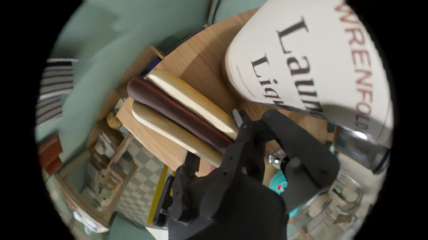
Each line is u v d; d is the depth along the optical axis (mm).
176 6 313
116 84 512
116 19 152
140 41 389
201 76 127
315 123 205
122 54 357
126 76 469
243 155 54
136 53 451
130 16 193
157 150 144
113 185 741
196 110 104
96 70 265
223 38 116
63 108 146
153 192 1228
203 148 113
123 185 711
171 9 315
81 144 431
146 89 79
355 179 207
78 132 345
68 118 206
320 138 235
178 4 305
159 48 602
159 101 87
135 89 74
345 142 86
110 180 738
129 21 214
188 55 116
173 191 69
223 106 145
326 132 239
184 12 398
